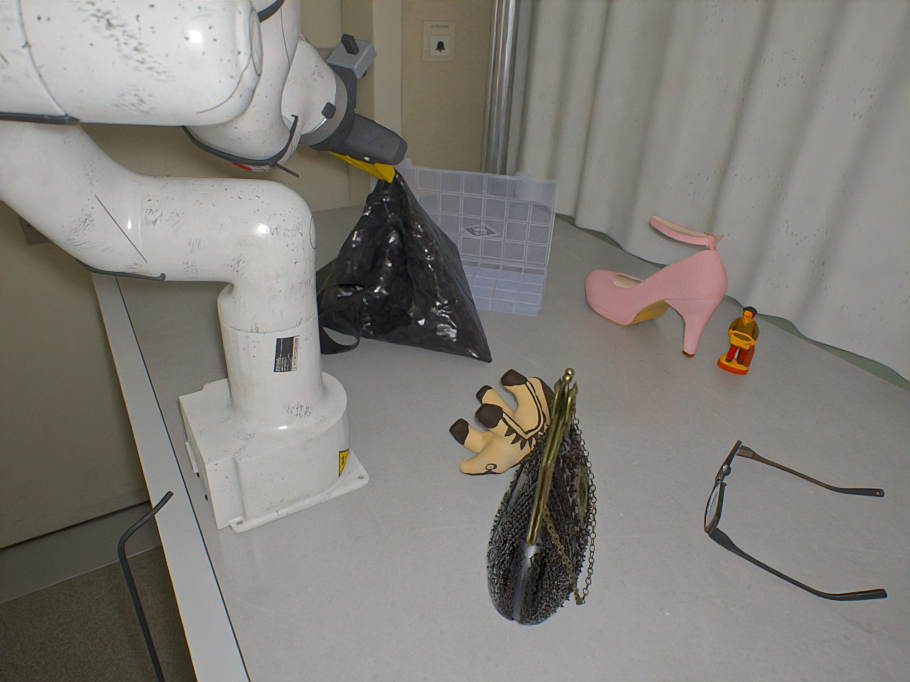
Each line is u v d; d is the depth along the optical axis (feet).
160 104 0.933
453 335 2.497
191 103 0.937
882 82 2.479
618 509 1.907
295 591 1.600
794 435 2.272
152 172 4.277
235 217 1.470
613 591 1.651
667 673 1.464
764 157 2.926
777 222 2.903
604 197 3.898
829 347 3.082
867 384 2.597
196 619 1.530
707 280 2.481
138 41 0.864
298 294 1.601
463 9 4.389
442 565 1.693
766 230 2.976
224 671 1.423
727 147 3.112
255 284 1.536
